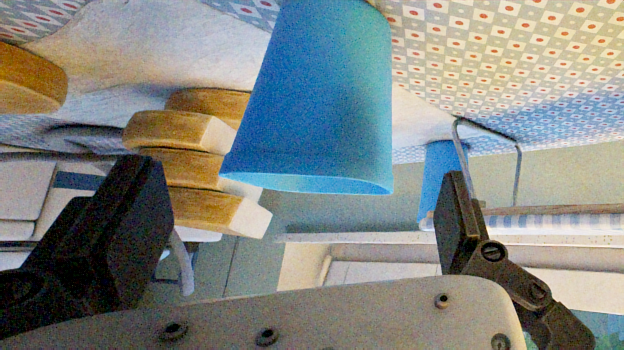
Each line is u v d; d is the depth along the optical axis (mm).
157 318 83
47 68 306
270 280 998
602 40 245
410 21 232
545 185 702
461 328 101
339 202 947
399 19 231
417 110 379
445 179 166
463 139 479
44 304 92
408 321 97
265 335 84
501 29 236
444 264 159
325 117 185
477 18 226
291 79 187
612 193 641
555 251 787
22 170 611
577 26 231
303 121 182
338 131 185
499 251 147
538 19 225
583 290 723
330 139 183
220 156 332
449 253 153
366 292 100
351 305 96
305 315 91
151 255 127
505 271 145
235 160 175
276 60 190
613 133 438
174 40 271
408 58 277
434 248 932
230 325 85
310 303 93
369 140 194
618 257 727
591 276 721
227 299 89
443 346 96
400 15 227
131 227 113
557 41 248
